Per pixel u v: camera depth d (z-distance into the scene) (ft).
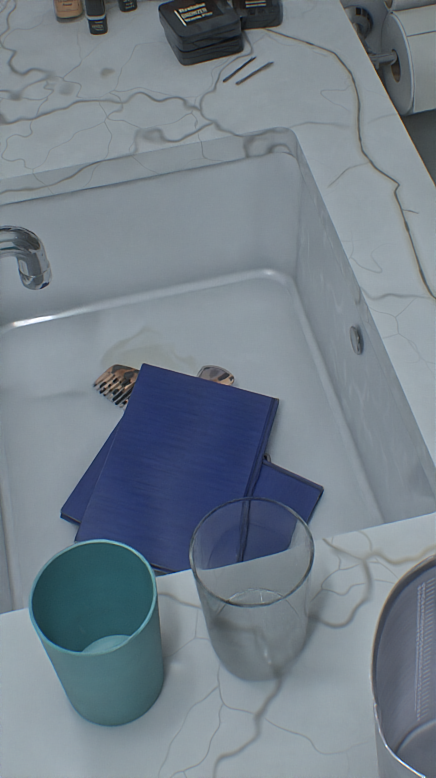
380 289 3.241
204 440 3.492
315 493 3.457
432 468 2.880
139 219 3.863
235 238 3.999
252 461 3.463
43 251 2.875
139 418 3.519
